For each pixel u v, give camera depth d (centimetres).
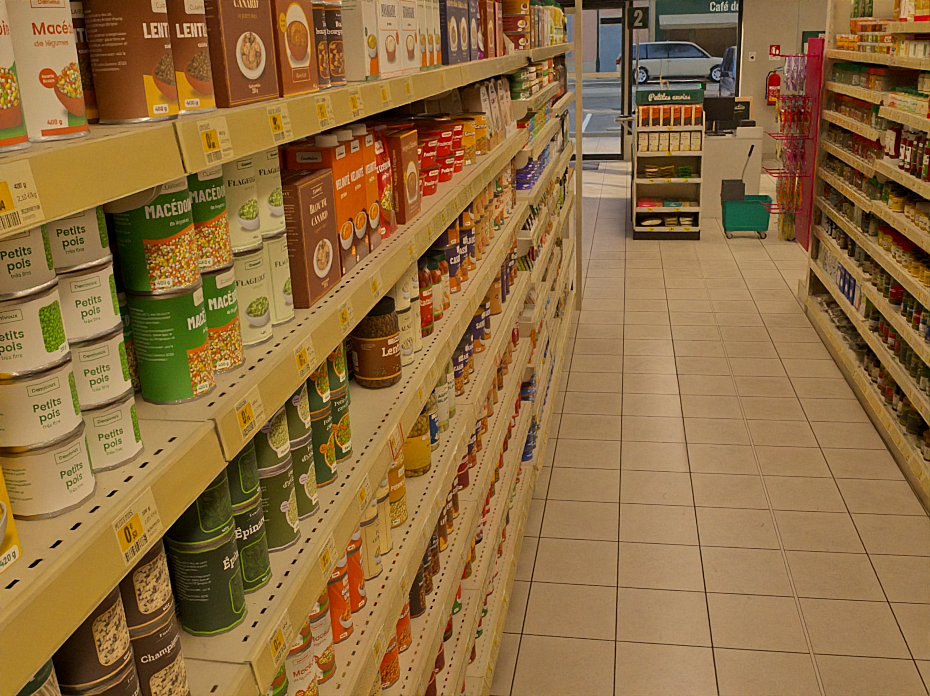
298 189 110.4
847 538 332.5
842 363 493.1
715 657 272.7
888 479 374.0
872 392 429.7
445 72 180.4
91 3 74.2
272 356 98.3
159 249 81.2
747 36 1253.4
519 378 317.6
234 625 96.2
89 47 76.4
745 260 737.2
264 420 91.4
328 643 126.6
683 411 451.0
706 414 446.3
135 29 74.9
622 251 784.0
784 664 267.9
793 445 408.9
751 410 448.5
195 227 88.0
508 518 328.4
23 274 60.6
